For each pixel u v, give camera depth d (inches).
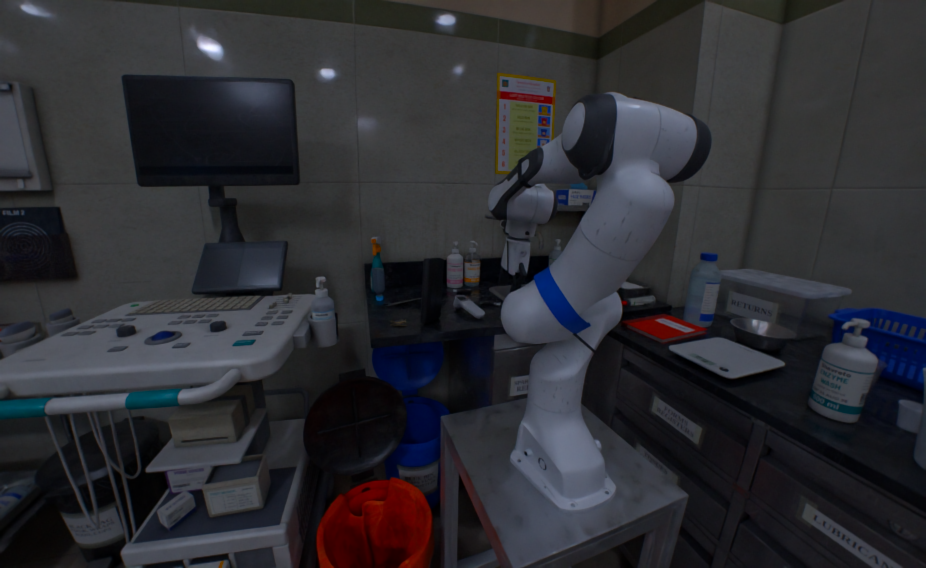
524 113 56.08
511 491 23.77
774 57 43.38
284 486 36.32
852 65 36.40
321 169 49.48
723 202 46.31
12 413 17.74
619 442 28.60
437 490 49.79
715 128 43.03
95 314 44.98
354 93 48.39
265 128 36.46
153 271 46.00
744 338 34.12
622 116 16.33
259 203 48.10
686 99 42.11
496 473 25.46
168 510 30.62
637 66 49.34
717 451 27.80
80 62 38.58
